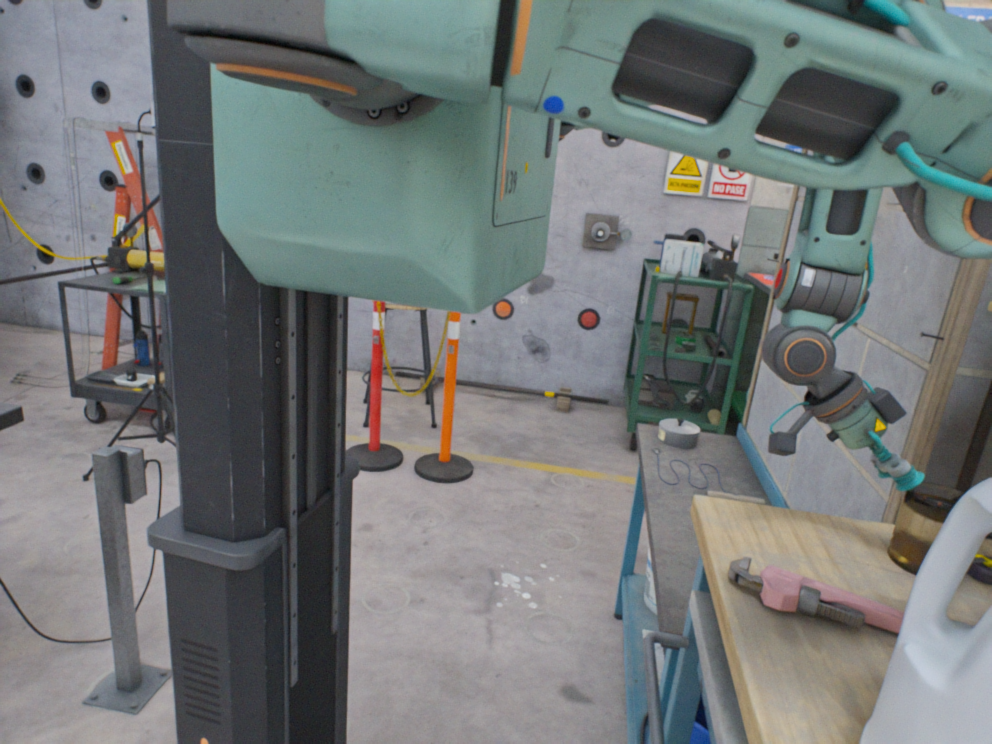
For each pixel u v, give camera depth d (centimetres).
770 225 345.4
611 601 207.3
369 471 278.4
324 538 72.2
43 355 385.1
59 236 416.0
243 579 60.3
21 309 436.2
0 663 161.9
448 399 274.0
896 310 98.9
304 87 29.4
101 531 143.1
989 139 29.2
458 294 43.8
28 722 146.5
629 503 271.7
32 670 160.7
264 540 60.7
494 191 44.6
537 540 238.0
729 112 29.8
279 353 58.5
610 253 363.0
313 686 75.7
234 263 52.5
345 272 44.8
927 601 44.3
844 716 54.3
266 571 61.4
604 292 369.7
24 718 147.4
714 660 70.0
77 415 307.7
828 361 72.9
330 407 69.4
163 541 59.9
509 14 27.0
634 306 369.2
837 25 27.0
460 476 276.3
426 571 213.9
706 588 89.4
